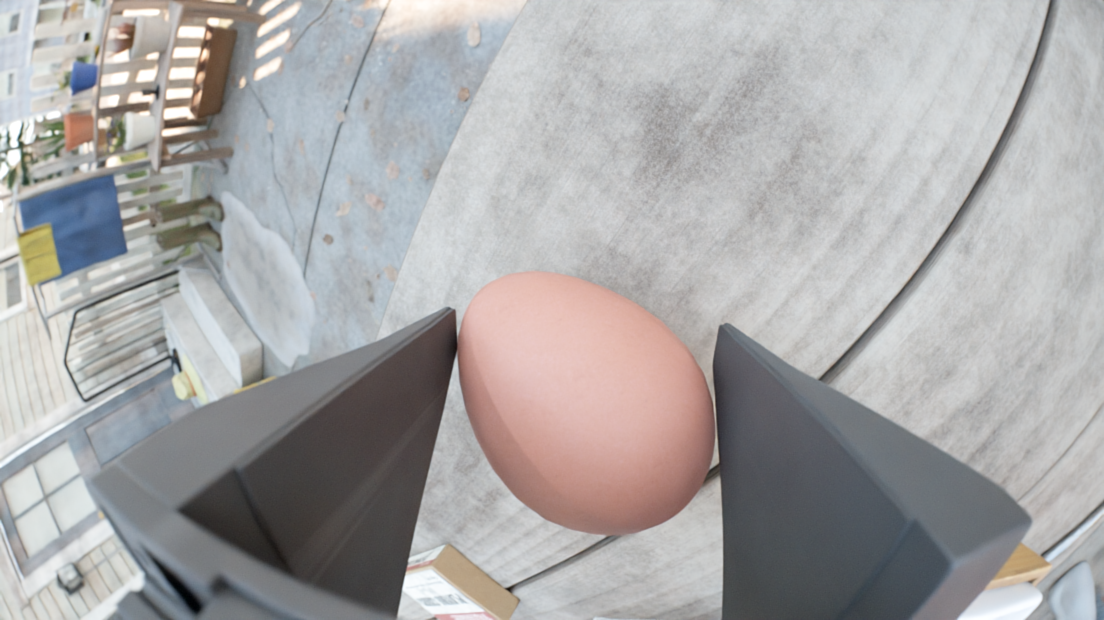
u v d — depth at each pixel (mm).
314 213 1326
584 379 74
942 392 81
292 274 1512
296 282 1516
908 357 85
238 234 1649
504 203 122
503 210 123
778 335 101
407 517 73
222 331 1765
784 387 57
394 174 1110
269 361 1919
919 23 53
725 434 79
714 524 132
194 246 2025
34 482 775
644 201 105
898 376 87
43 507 747
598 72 97
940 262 74
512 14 811
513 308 85
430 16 888
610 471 70
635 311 88
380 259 1251
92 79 668
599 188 109
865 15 60
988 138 53
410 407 75
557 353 77
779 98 80
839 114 75
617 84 96
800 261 92
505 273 131
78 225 1003
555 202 116
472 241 132
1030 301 57
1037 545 57
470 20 854
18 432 798
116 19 703
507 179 119
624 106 98
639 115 97
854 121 73
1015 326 62
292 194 1352
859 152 76
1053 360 53
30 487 726
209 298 1844
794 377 59
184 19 792
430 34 908
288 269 1515
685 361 82
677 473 73
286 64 1155
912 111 64
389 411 67
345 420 54
